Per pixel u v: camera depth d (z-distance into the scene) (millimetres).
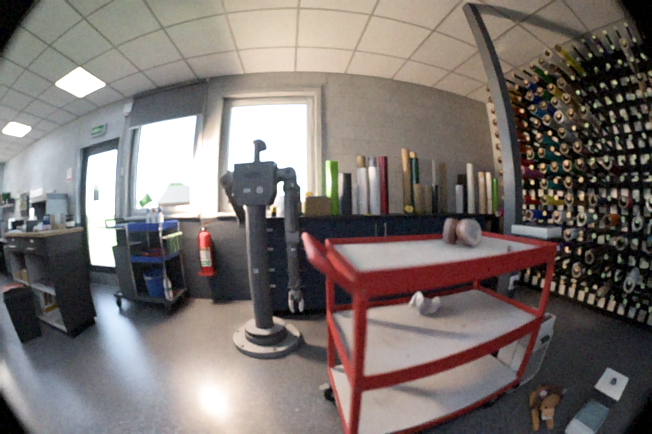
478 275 598
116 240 2368
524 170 1867
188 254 2442
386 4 1266
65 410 321
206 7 1120
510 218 1162
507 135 1107
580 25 510
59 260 1013
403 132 2693
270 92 2433
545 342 792
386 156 2433
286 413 951
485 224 2588
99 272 2331
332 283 1064
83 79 1246
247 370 1312
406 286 564
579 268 1174
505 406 729
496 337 642
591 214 1166
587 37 568
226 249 2505
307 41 1851
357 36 1766
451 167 2817
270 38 1745
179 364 1228
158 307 2077
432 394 804
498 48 1473
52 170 1914
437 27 1447
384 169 2433
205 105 2332
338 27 1632
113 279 2381
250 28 1541
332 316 1035
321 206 2154
